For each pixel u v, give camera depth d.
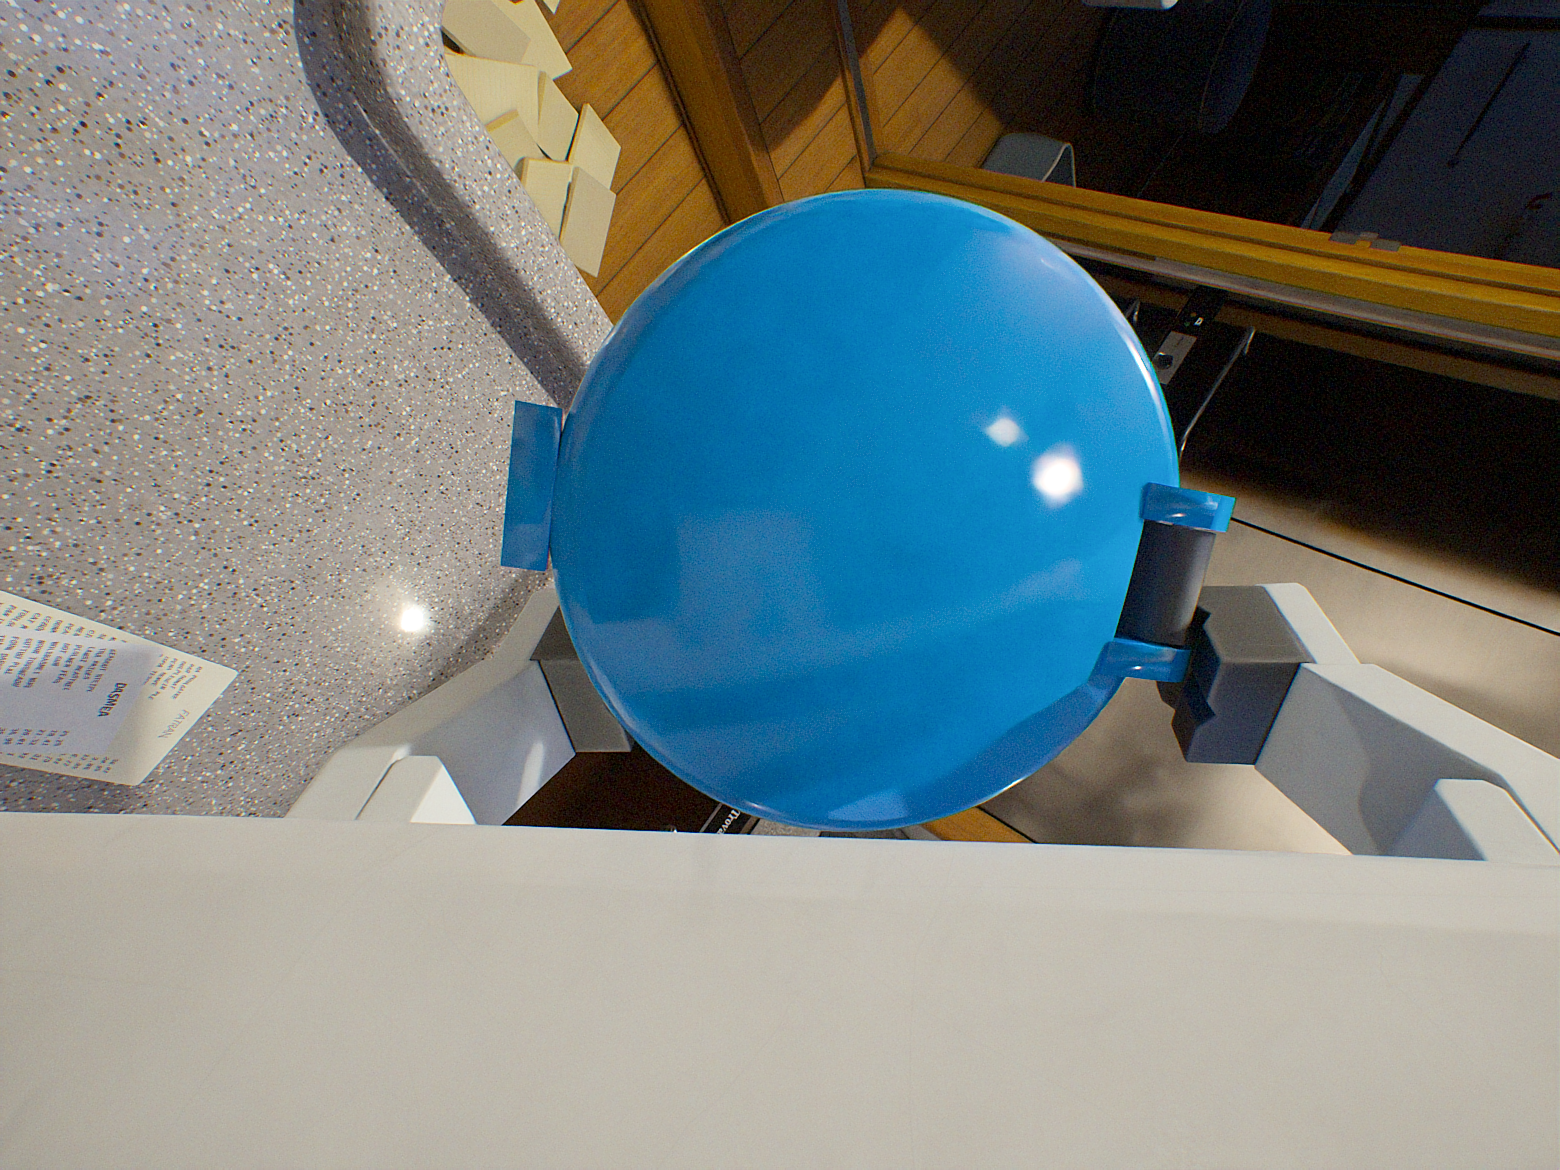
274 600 0.396
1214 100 2.237
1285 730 0.089
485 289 0.410
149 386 0.318
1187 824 1.075
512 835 0.065
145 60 0.279
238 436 0.350
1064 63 2.249
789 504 0.076
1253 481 1.270
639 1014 0.052
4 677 0.325
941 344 0.077
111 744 0.367
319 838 0.066
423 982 0.055
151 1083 0.051
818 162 1.636
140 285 0.303
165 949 0.059
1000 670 0.086
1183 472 1.311
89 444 0.312
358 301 0.364
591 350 0.446
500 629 0.498
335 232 0.345
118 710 0.362
